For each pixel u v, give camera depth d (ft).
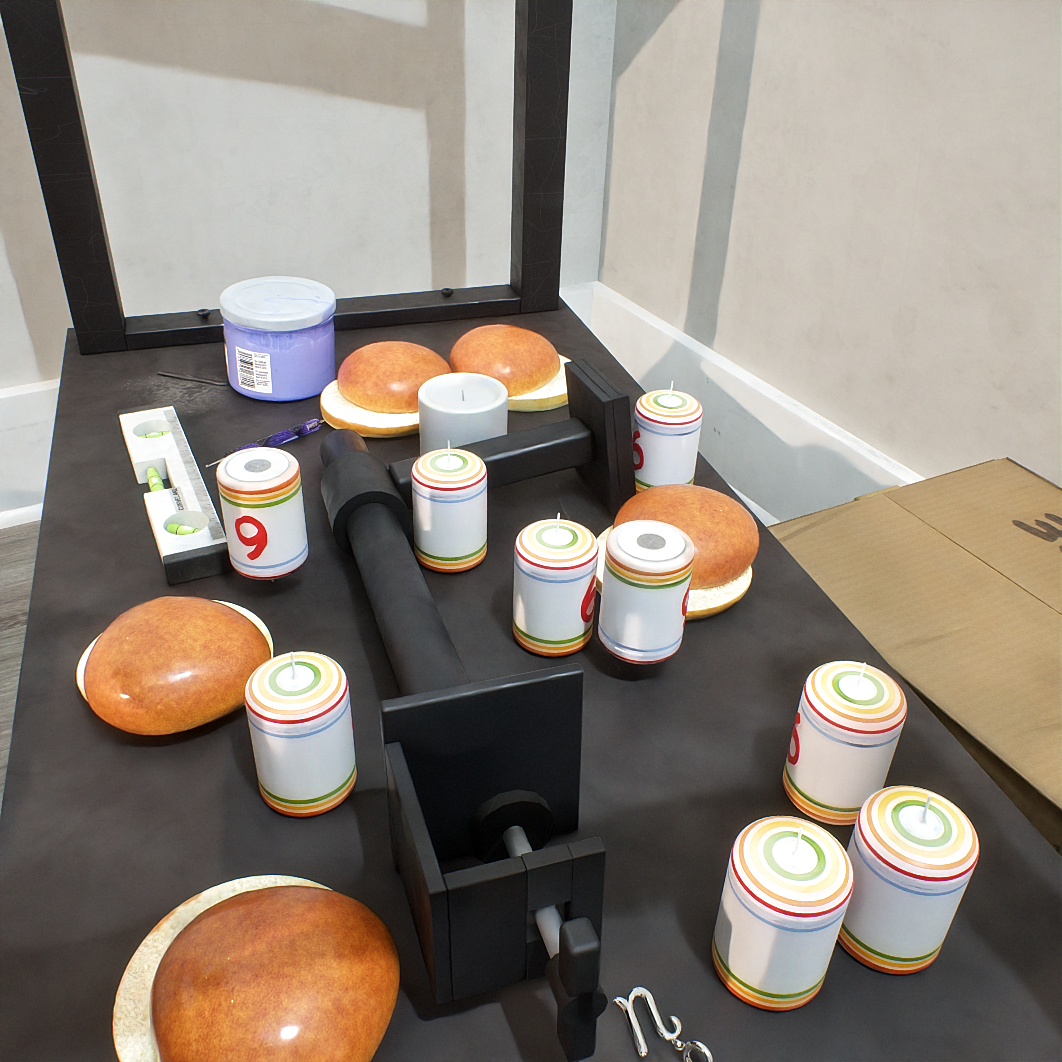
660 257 4.569
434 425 2.499
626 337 4.836
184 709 1.756
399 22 3.973
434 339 3.301
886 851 1.380
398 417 2.752
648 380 4.768
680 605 1.875
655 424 2.404
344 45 3.915
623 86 4.486
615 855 1.644
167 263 3.997
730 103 3.930
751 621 2.149
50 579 2.200
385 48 3.996
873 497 2.913
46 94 2.725
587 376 2.406
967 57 3.014
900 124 3.278
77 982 1.438
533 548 1.929
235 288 2.902
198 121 3.794
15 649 3.505
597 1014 1.229
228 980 1.271
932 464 3.520
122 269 3.925
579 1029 1.232
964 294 3.232
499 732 1.522
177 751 1.802
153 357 3.129
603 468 2.406
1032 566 2.652
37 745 1.804
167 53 3.632
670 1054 1.377
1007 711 2.206
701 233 4.279
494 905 1.277
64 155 2.816
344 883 1.586
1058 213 2.892
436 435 2.511
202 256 4.050
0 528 4.095
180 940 1.351
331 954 1.311
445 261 4.595
